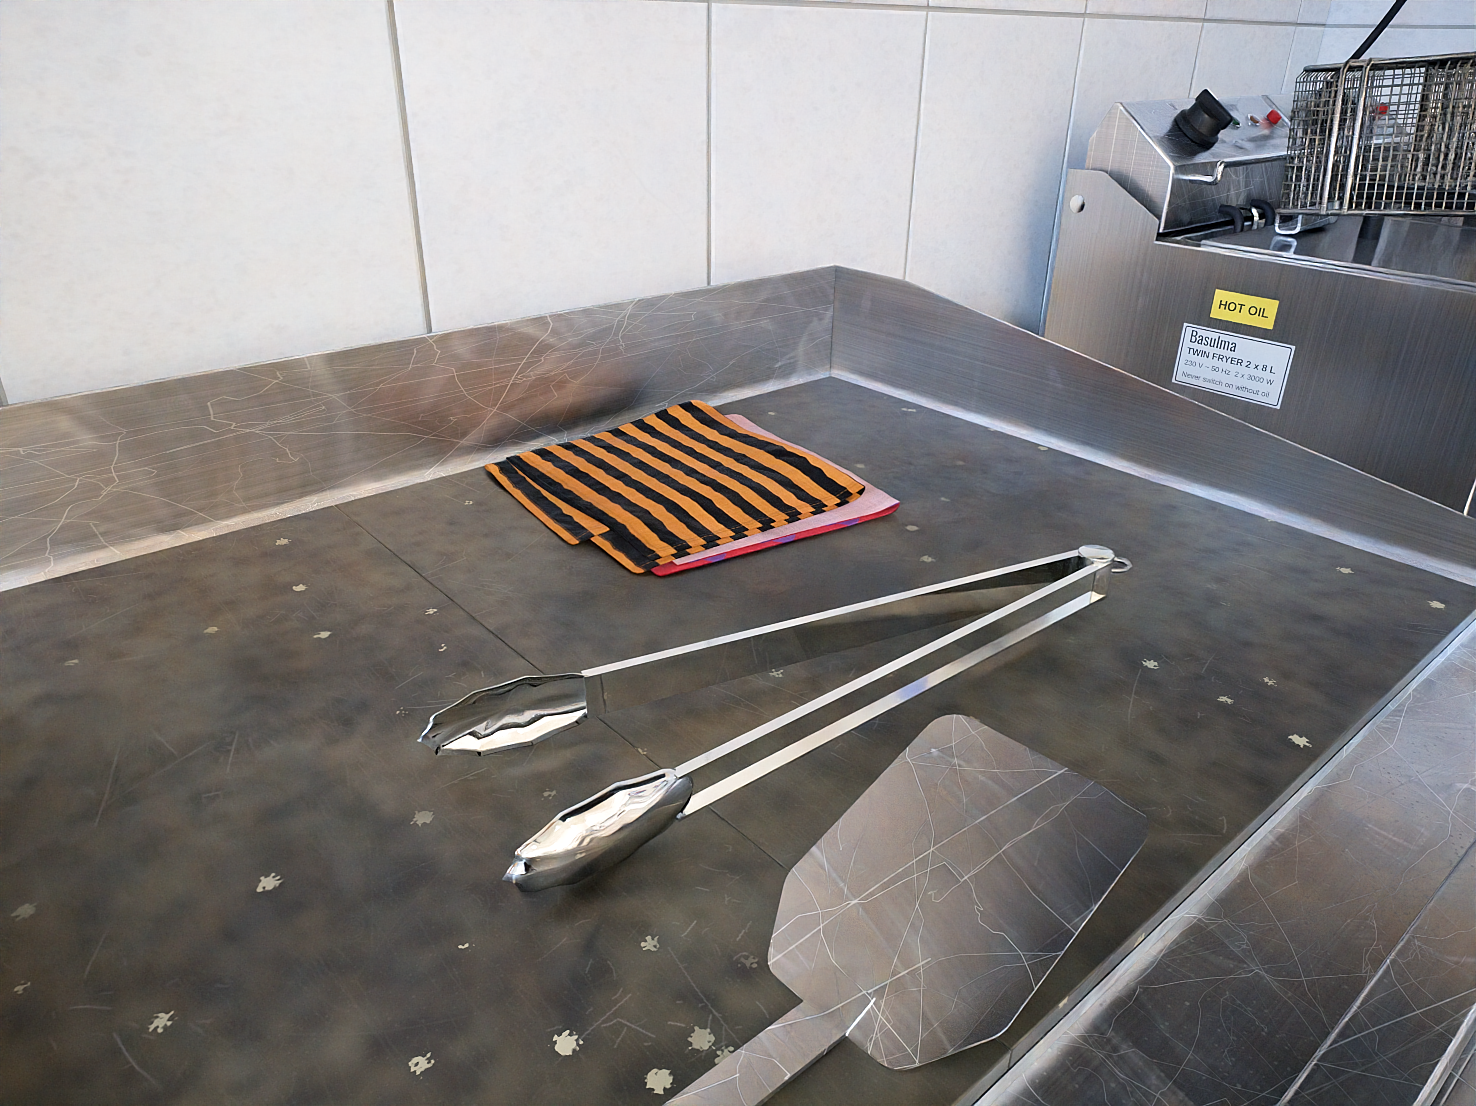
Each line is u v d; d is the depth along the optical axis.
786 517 0.545
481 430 0.618
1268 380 0.815
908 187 0.850
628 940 0.296
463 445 0.613
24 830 0.332
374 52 0.544
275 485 0.547
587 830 0.303
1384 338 0.746
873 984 0.277
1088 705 0.405
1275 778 0.367
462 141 0.592
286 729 0.382
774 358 0.758
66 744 0.372
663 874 0.320
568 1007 0.276
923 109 0.830
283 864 0.321
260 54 0.510
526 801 0.349
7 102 0.453
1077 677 0.422
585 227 0.664
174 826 0.335
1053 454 0.648
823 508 0.559
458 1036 0.267
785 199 0.767
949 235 0.905
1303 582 0.500
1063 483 0.606
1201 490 0.601
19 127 0.459
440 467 0.608
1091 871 0.289
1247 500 0.582
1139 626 0.460
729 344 0.724
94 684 0.406
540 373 0.631
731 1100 0.246
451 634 0.444
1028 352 0.663
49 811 0.341
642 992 0.280
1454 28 1.141
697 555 0.508
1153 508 0.576
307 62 0.525
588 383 0.657
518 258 0.641
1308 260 0.784
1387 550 0.534
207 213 0.519
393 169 0.572
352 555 0.508
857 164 0.803
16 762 0.363
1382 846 0.360
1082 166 1.001
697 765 0.330
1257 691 0.415
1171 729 0.392
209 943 0.293
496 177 0.613
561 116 0.627
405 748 0.373
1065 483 0.606
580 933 0.298
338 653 0.429
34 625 0.445
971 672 0.424
